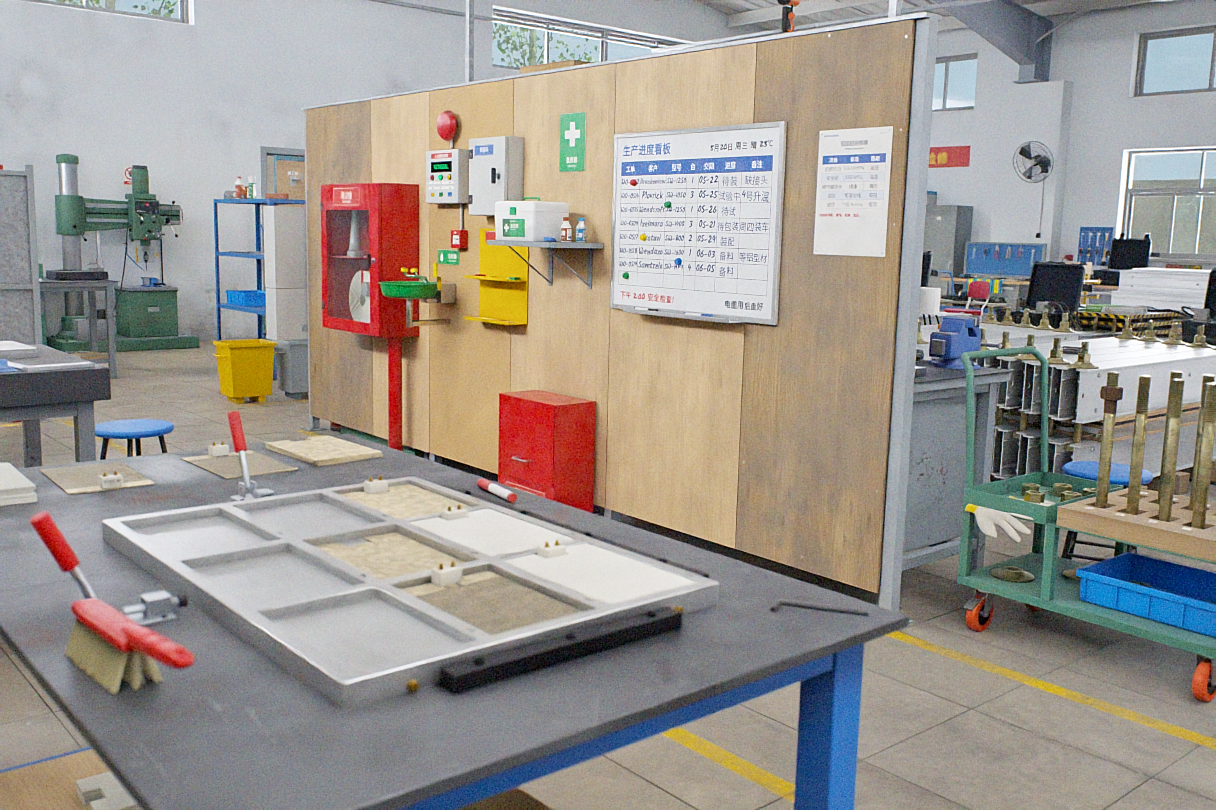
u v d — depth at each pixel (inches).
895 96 140.85
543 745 42.84
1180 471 233.67
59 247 438.61
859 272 147.19
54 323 441.01
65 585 59.74
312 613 54.72
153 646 44.22
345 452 94.34
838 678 57.66
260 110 483.76
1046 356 225.96
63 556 51.77
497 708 45.80
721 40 583.46
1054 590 141.68
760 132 157.54
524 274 203.61
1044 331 290.11
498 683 48.33
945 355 164.58
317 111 261.42
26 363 137.91
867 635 56.12
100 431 170.54
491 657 48.97
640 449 183.36
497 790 43.93
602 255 186.85
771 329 159.65
